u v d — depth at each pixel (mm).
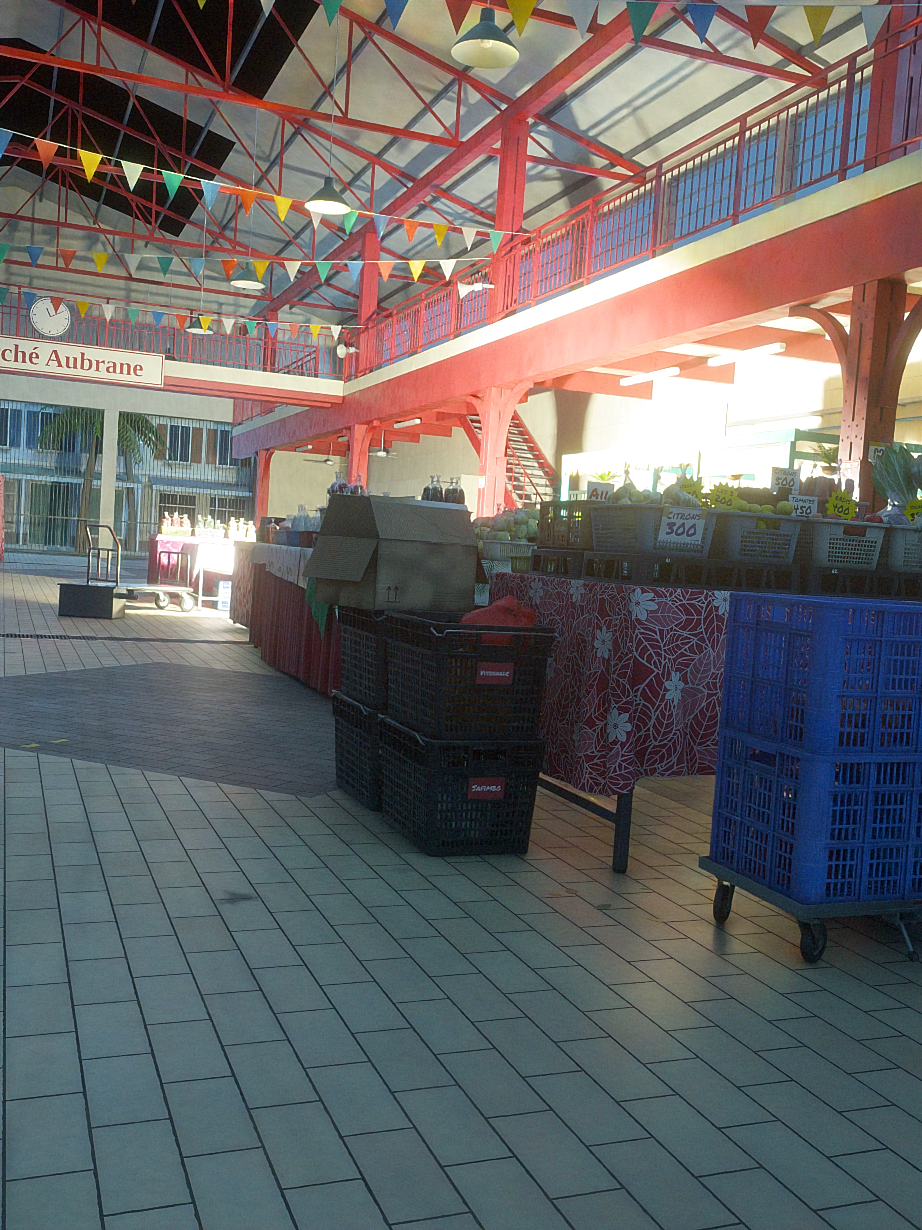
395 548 4006
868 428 9517
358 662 4302
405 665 3803
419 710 3681
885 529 3872
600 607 3619
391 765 3901
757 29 8652
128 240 34777
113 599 11948
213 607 14977
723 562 3572
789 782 2823
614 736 3467
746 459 11823
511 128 16681
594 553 3738
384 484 31537
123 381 22663
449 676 3527
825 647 2736
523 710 3783
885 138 9433
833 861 2788
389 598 4006
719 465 12265
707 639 3533
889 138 9390
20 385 34006
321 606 6980
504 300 16838
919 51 9412
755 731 2969
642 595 3446
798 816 2786
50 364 22169
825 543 3728
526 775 3643
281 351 36646
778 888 2857
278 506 36975
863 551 3823
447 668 3694
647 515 3488
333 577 4014
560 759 3824
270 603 8538
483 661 3561
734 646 3065
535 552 4155
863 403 9532
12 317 33798
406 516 4080
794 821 2810
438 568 4159
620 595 3505
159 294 35205
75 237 34246
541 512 4172
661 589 3467
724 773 3084
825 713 2741
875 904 2819
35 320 22009
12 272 33711
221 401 36095
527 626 3596
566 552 3924
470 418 24159
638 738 3491
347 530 4261
